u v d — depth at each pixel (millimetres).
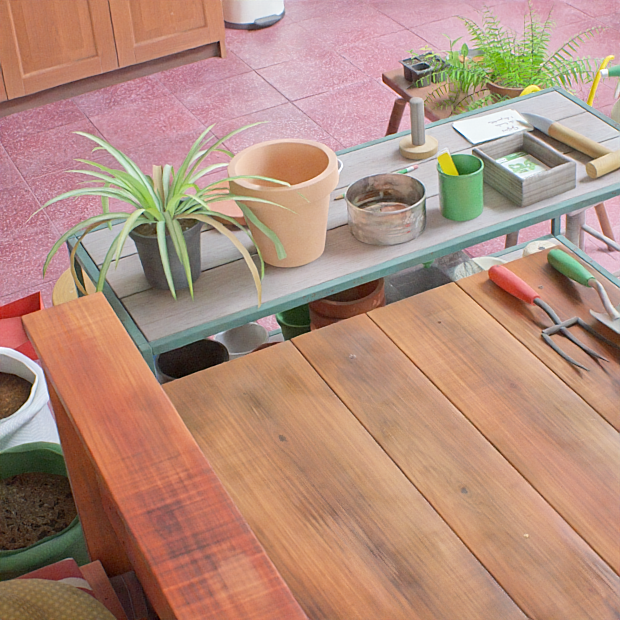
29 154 4300
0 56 4391
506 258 2728
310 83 4550
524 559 1625
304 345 2030
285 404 1917
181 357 2256
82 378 1747
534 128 2473
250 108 4430
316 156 2151
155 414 1673
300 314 2532
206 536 1486
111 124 4424
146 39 4607
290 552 1671
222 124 4350
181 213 2138
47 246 3811
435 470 1774
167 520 1512
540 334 2002
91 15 4468
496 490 1732
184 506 1530
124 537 1957
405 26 4892
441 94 3486
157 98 4559
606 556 1615
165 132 4339
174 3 4581
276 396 1934
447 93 3351
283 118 4348
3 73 4424
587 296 2072
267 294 2092
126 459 1606
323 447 1833
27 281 3666
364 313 2086
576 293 2082
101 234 2287
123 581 2108
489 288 2113
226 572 1437
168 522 1509
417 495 1737
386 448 1819
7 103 4535
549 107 2539
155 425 1655
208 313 2063
